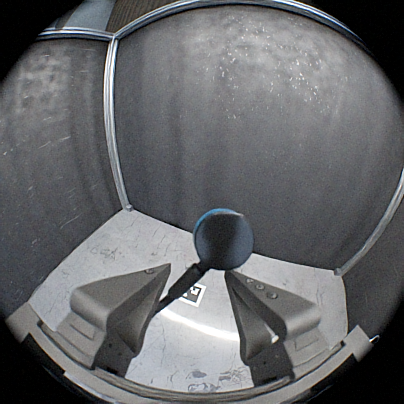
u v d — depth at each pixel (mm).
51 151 210
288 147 238
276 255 399
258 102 211
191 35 148
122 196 542
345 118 121
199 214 457
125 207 576
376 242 132
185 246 453
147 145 383
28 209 162
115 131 405
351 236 222
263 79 176
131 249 415
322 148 193
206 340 197
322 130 173
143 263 377
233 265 59
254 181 312
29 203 164
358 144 126
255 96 206
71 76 143
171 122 319
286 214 317
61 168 263
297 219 305
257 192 325
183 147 341
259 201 337
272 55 129
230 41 140
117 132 405
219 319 247
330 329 114
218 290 321
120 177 503
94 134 345
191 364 137
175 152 364
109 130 372
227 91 225
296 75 136
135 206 602
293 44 84
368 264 140
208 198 406
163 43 178
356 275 182
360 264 184
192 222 486
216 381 90
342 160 172
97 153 388
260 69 163
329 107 135
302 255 353
